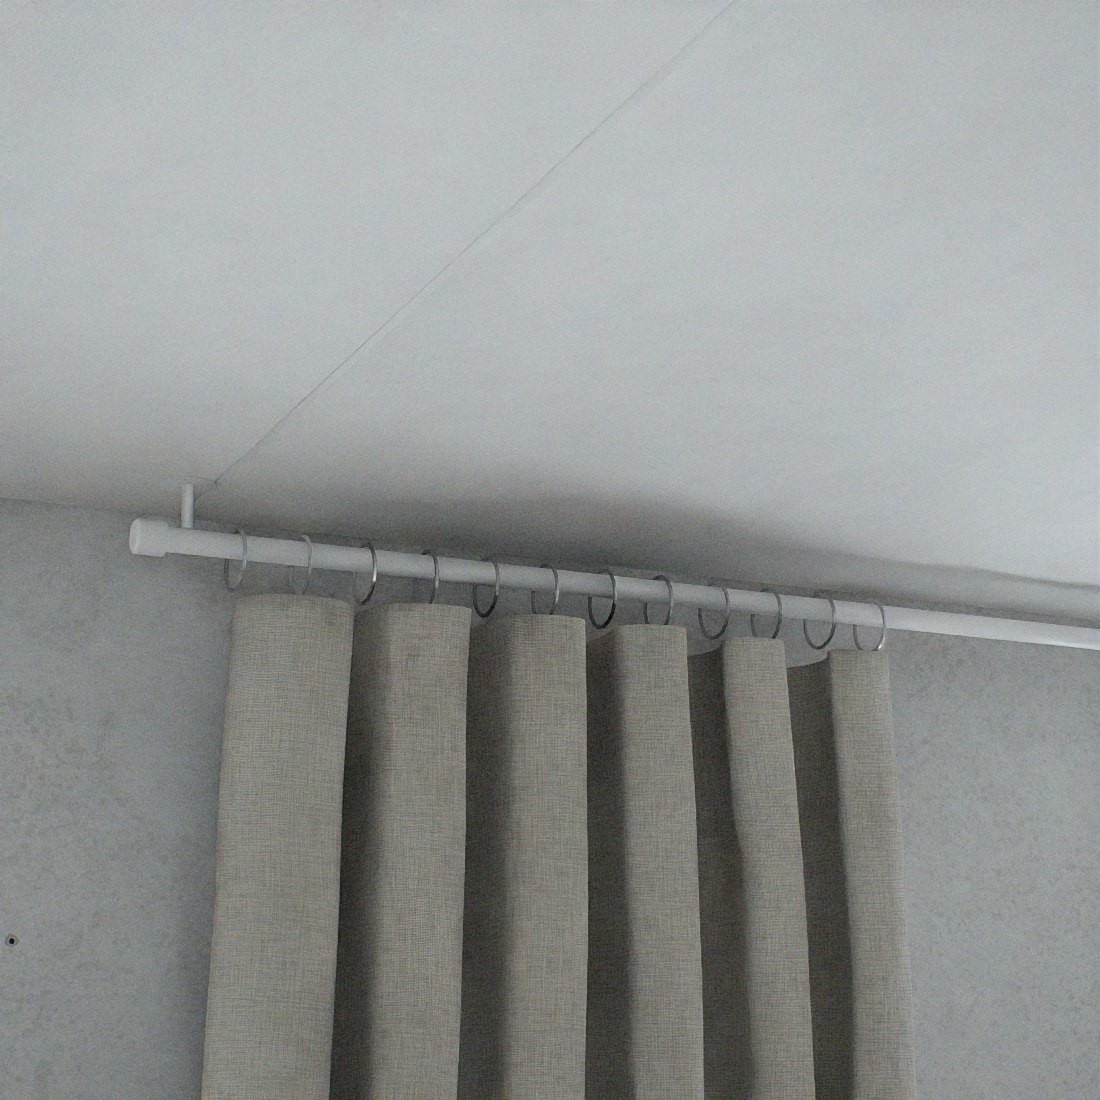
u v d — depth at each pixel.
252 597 1.698
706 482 1.738
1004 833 2.084
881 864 1.846
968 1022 2.014
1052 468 1.716
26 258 1.296
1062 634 2.048
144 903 1.716
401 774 1.686
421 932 1.654
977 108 1.129
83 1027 1.673
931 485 1.754
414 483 1.730
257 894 1.630
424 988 1.643
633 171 1.195
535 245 1.288
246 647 1.690
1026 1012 2.044
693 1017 1.727
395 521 1.830
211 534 1.713
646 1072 1.704
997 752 2.105
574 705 1.753
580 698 1.759
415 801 1.680
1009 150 1.176
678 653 1.804
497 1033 1.703
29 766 1.705
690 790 1.781
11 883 1.677
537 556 1.940
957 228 1.273
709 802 1.879
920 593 2.085
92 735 1.732
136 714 1.752
